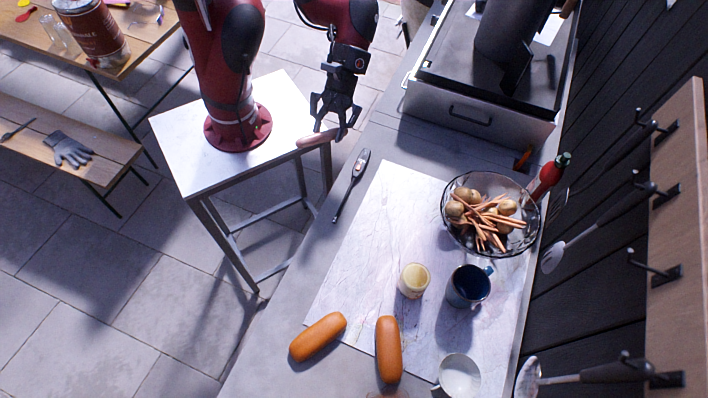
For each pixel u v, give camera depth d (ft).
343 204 3.351
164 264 6.136
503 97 3.344
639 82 2.578
